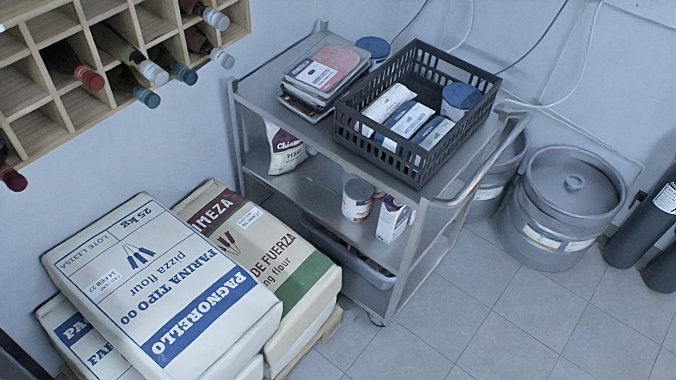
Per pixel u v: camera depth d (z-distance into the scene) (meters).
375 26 2.264
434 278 2.177
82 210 1.461
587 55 1.897
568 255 2.109
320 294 1.561
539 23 1.975
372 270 1.840
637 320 2.094
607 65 1.906
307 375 1.891
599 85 1.970
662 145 1.953
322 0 1.845
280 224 1.686
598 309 2.118
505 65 2.177
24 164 0.968
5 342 1.425
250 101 1.573
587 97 2.029
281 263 1.598
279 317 1.409
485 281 2.179
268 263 1.598
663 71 1.795
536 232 2.080
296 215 2.156
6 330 1.474
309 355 1.940
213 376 1.237
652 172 2.043
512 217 2.186
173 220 1.510
